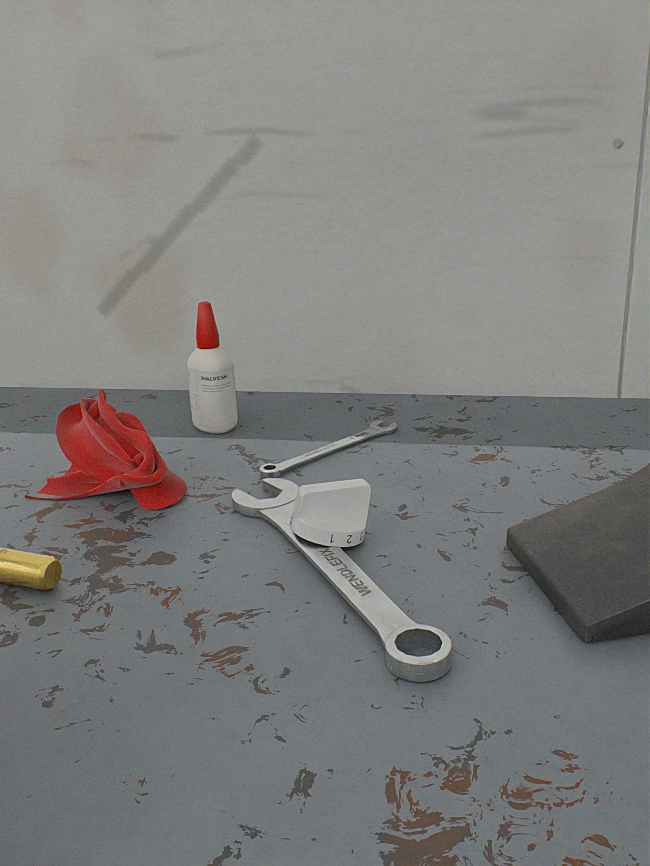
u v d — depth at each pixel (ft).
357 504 1.626
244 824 1.020
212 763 1.115
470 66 2.223
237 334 2.597
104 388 2.735
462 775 1.080
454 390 2.558
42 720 1.203
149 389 2.533
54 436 2.209
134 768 1.112
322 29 2.244
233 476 1.941
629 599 1.320
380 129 2.314
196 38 2.300
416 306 2.480
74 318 2.660
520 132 2.263
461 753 1.116
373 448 2.062
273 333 2.578
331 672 1.279
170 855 0.983
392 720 1.178
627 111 2.206
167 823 1.026
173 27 2.299
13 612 1.459
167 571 1.566
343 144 2.344
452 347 2.509
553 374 2.493
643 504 1.516
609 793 1.045
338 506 1.617
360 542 1.620
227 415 2.166
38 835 1.016
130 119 2.407
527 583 1.486
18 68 2.402
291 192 2.414
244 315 2.571
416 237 2.407
